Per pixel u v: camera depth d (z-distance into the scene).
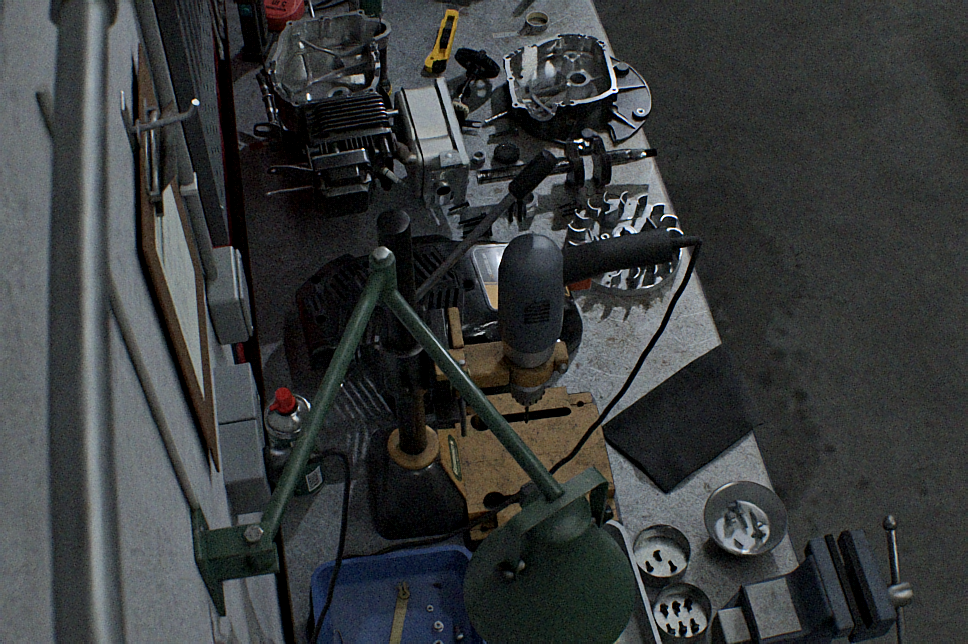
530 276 1.397
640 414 1.840
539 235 1.421
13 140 0.583
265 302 1.968
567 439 1.774
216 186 1.542
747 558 1.715
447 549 1.679
